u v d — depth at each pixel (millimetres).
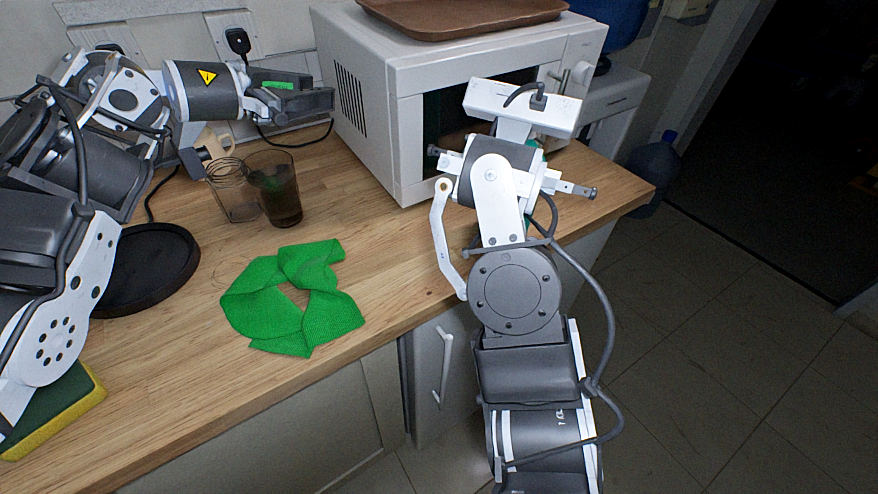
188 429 416
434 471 1179
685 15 1312
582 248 819
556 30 642
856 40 3739
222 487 644
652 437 1274
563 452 264
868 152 2528
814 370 1474
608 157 1240
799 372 1465
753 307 1683
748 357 1504
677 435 1282
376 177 734
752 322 1625
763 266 1867
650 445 1256
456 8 700
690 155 2602
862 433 1309
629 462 1217
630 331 1570
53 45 592
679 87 1857
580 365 266
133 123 293
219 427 440
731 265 1864
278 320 509
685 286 1756
